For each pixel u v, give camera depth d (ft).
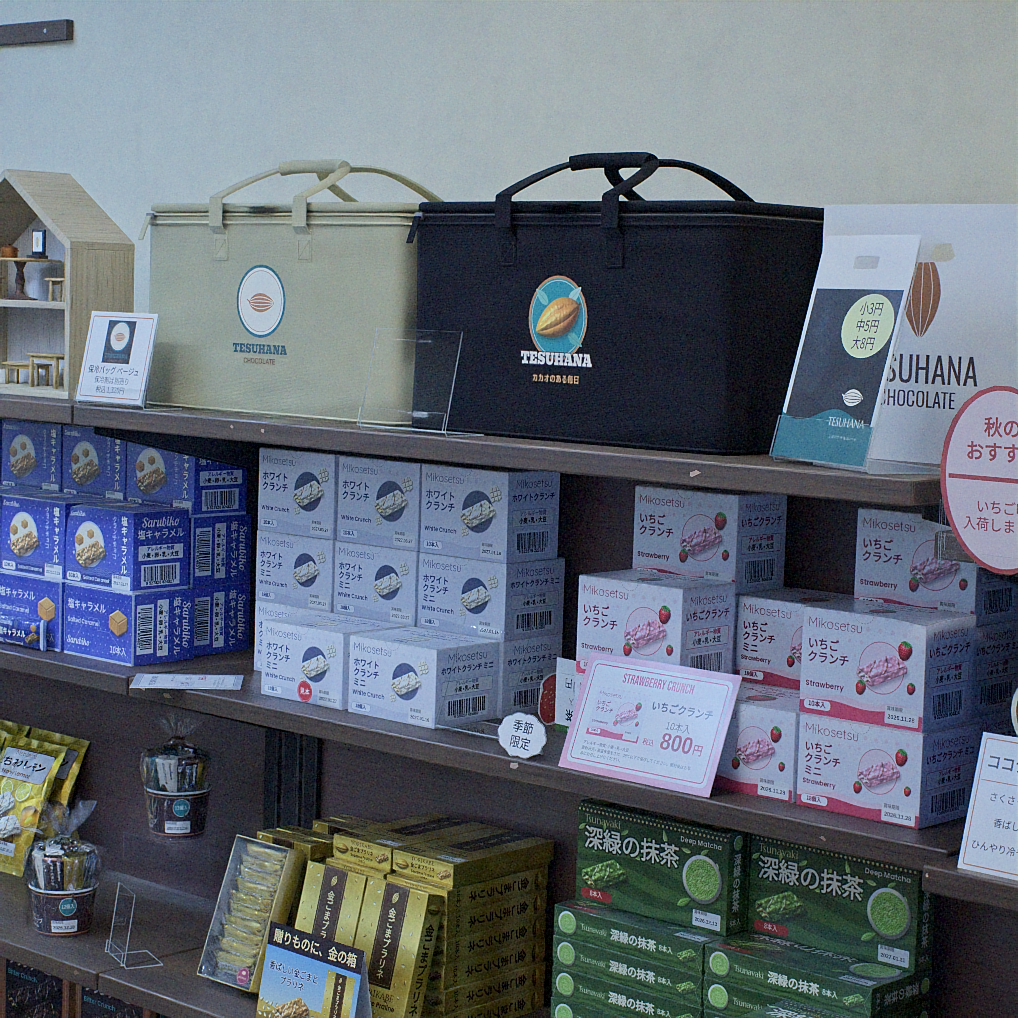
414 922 8.674
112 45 10.980
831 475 6.754
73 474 10.560
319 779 10.142
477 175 9.440
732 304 7.279
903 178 8.082
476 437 7.864
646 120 8.837
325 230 8.465
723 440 7.319
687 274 7.359
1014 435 6.402
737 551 8.055
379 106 9.800
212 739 10.637
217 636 10.163
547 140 9.177
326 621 9.173
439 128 9.571
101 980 9.494
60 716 11.407
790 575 8.410
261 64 10.284
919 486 6.597
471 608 8.902
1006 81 7.793
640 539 8.334
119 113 10.970
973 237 7.144
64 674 9.783
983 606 7.464
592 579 8.042
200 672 9.661
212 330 8.918
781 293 7.451
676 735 7.694
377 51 9.791
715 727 7.607
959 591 7.456
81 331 9.576
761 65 8.465
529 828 9.336
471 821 9.460
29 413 9.358
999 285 7.091
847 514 8.230
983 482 6.491
